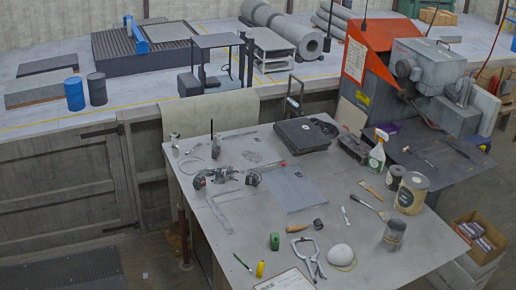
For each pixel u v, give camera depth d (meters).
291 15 20.519
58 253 2.960
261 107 3.231
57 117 10.952
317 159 2.511
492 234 2.601
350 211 2.126
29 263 2.820
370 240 1.950
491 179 4.093
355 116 3.062
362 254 1.870
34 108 11.346
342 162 2.497
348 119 3.139
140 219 3.144
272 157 2.504
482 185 3.996
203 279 2.905
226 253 1.846
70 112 11.219
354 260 1.838
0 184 2.501
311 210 2.123
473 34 21.358
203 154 2.494
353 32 2.895
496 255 2.470
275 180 2.318
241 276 1.737
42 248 2.888
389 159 3.015
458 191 3.901
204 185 2.240
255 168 2.385
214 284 2.527
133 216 3.100
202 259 2.873
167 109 2.764
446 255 1.859
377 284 1.716
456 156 2.706
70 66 13.336
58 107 11.444
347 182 2.334
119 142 2.869
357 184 2.322
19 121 10.676
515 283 2.848
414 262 1.825
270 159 2.486
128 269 2.918
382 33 2.889
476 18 25.350
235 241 1.913
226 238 1.926
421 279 2.949
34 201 2.660
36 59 14.687
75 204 2.864
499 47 19.875
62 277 2.761
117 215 3.082
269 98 3.067
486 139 4.229
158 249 3.119
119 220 3.082
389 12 23.084
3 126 10.406
